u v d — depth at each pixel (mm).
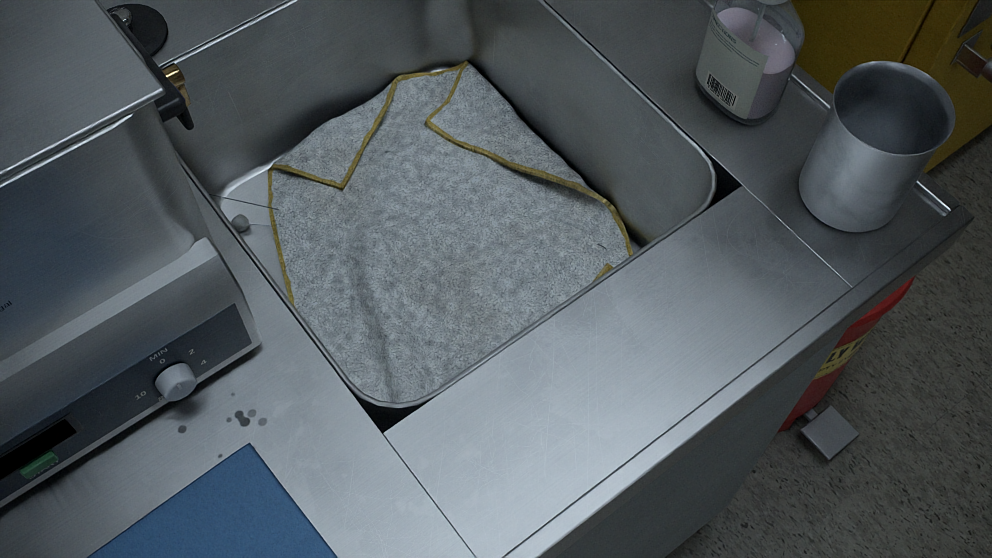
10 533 662
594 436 700
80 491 676
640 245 972
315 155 995
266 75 937
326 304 936
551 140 1012
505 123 1017
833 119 722
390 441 696
